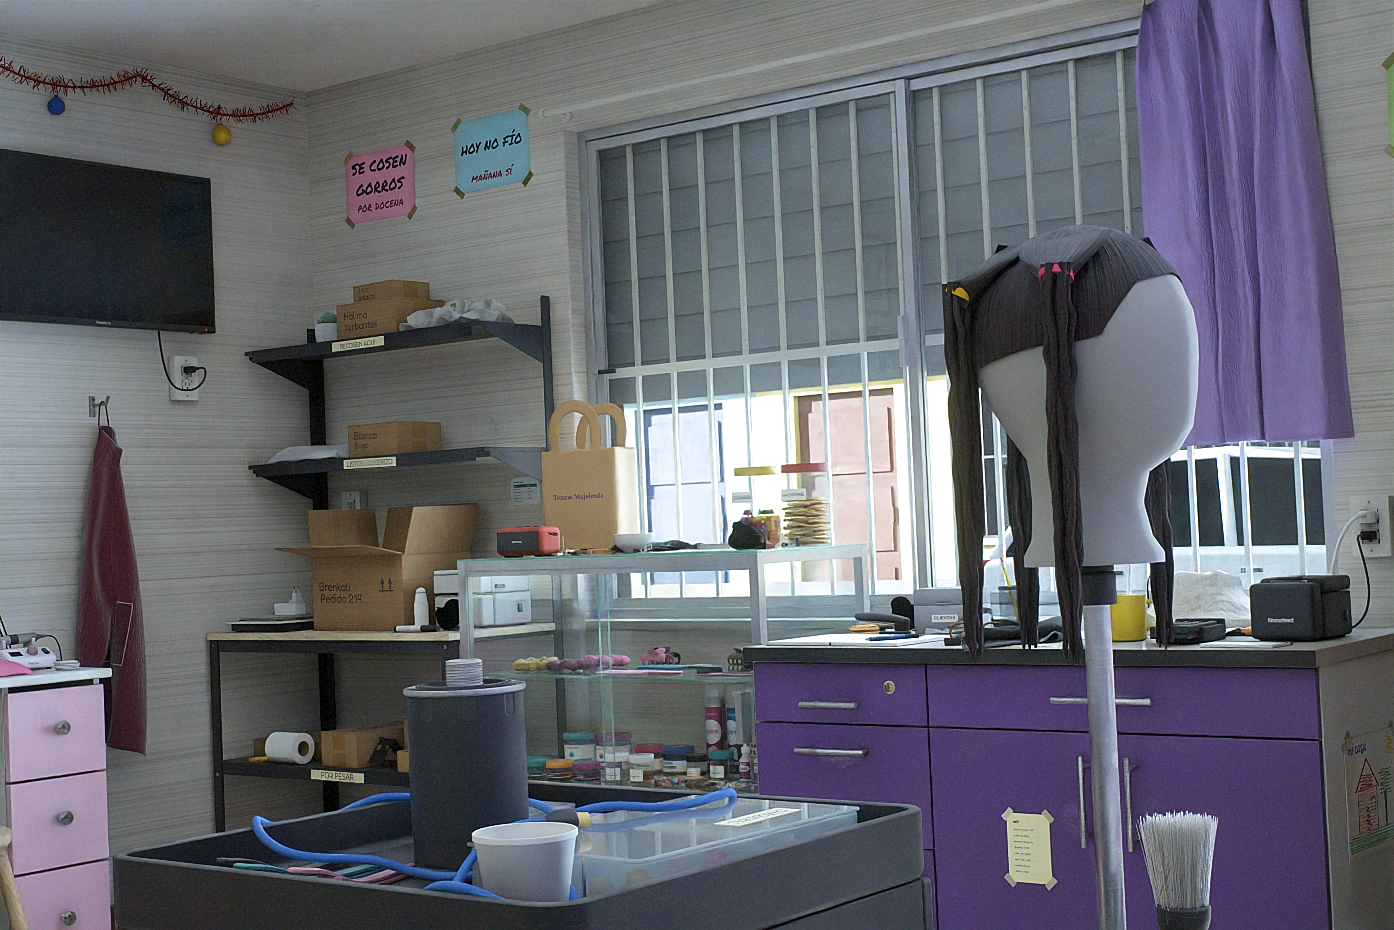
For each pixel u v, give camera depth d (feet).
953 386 5.389
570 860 3.482
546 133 17.083
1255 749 11.265
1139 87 13.408
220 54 17.399
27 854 14.608
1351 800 11.365
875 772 12.837
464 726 4.039
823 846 3.814
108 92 17.173
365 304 17.264
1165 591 5.495
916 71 15.004
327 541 17.367
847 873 3.875
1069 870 11.981
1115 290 5.115
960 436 5.376
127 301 16.848
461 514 16.967
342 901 3.516
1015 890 12.207
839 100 15.461
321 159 18.858
